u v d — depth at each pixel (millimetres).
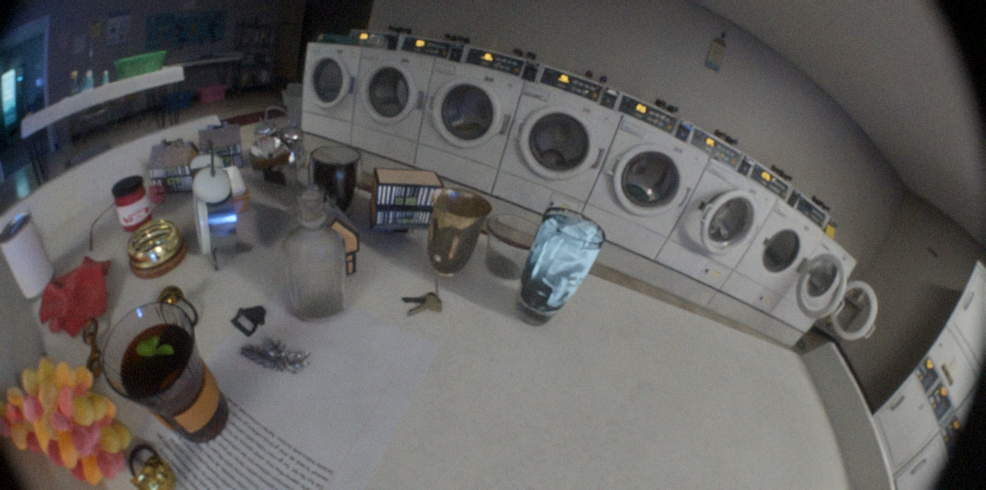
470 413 271
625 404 311
